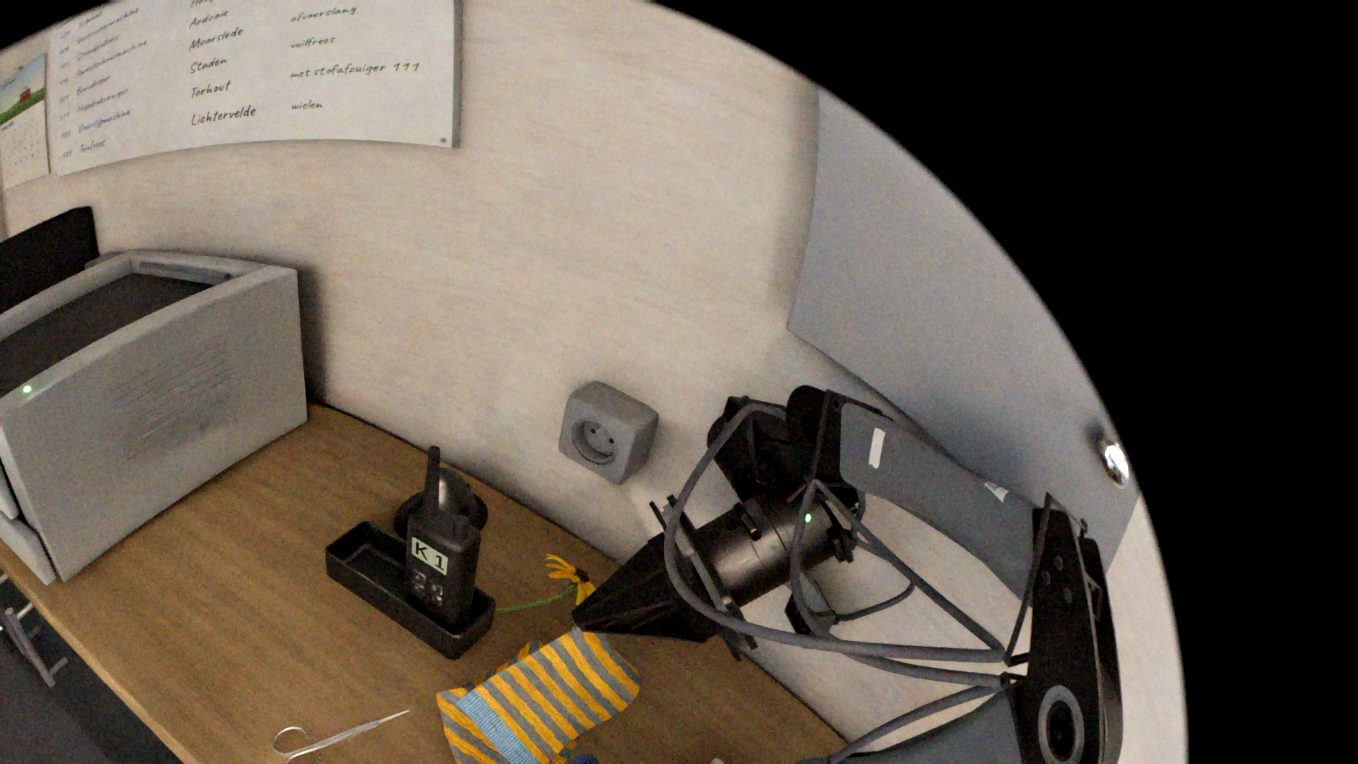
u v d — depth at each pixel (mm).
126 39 270
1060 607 127
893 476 240
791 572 296
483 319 556
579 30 162
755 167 222
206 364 597
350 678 601
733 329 384
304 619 633
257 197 567
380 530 642
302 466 743
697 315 398
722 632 412
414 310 601
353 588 637
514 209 420
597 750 569
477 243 480
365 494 717
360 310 646
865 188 126
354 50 281
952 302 147
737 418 367
